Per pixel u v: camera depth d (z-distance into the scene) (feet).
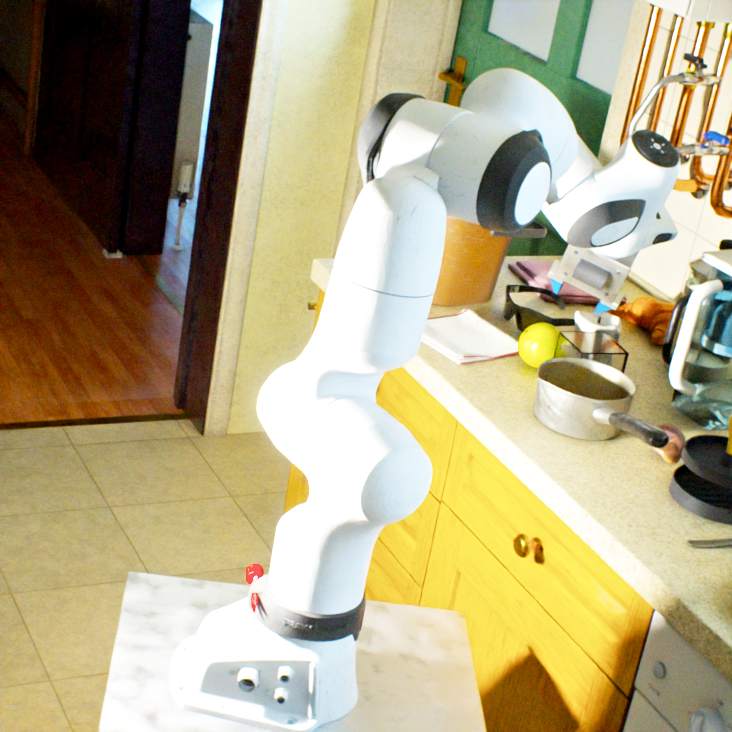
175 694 5.804
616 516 6.391
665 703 6.036
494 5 11.651
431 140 5.265
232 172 12.103
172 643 6.137
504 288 8.685
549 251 11.098
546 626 6.803
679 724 5.964
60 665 9.789
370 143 5.372
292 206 12.382
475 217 5.285
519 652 7.045
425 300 5.260
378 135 5.357
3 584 10.509
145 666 5.970
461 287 8.259
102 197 16.491
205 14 28.241
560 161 5.729
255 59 11.650
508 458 6.898
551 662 6.780
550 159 5.668
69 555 10.971
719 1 7.229
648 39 8.504
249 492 12.223
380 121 5.375
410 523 7.895
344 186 12.496
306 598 5.637
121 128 15.846
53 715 9.327
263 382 13.014
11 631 10.035
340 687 5.836
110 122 16.170
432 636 6.480
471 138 5.228
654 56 8.910
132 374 13.851
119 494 11.868
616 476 6.732
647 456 6.969
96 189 16.668
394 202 5.109
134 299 15.441
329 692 5.788
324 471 5.348
